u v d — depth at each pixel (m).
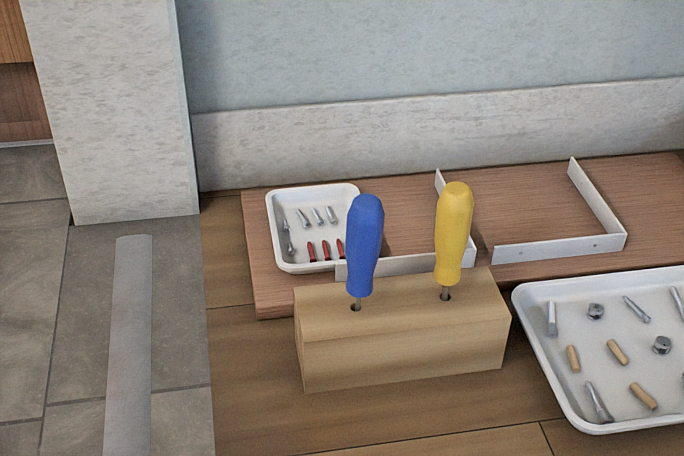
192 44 0.861
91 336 0.789
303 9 0.859
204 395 0.736
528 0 0.900
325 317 0.719
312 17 0.866
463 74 0.946
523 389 0.748
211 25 0.852
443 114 0.966
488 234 0.896
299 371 0.760
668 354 0.782
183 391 0.739
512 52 0.939
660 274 0.848
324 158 0.975
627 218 0.924
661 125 1.037
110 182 0.894
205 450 0.690
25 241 0.898
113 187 0.898
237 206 0.956
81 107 0.830
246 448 0.692
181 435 0.701
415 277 0.762
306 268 0.819
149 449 0.689
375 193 0.951
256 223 0.903
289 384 0.747
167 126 0.862
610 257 0.870
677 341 0.796
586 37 0.944
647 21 0.945
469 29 0.910
